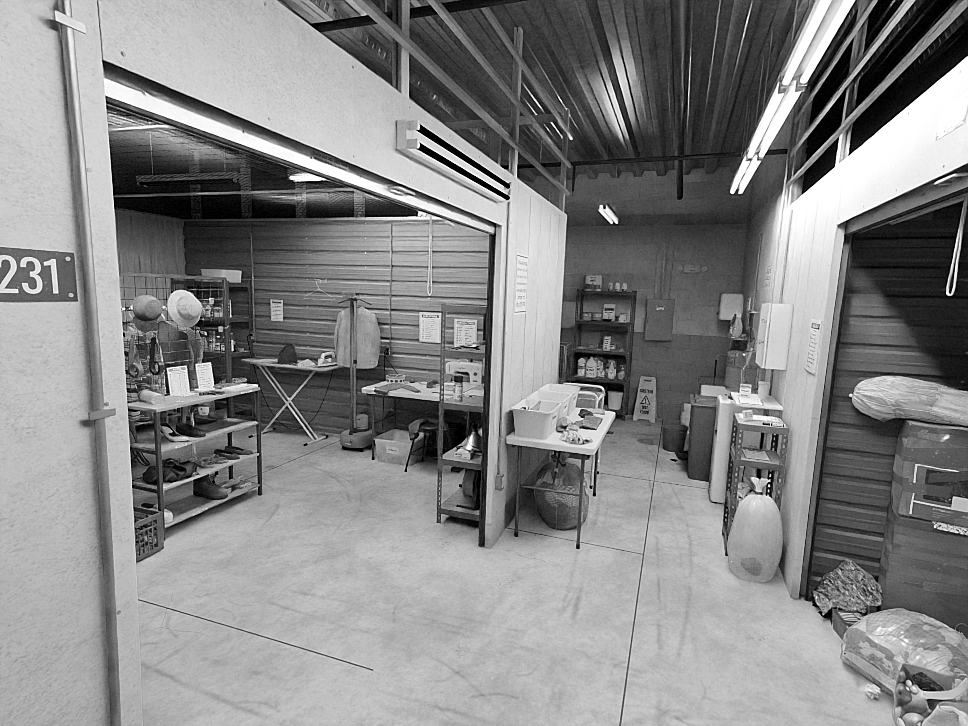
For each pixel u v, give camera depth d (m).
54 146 0.967
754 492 3.698
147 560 3.345
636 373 7.732
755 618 2.951
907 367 2.940
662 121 5.248
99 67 1.029
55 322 0.989
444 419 5.654
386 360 5.809
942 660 2.325
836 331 2.971
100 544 1.101
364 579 3.190
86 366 1.045
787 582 3.264
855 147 4.426
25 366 0.951
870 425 3.033
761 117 2.897
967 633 2.682
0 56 0.889
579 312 7.907
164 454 5.368
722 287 7.209
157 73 1.137
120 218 5.838
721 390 6.041
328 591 3.056
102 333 1.068
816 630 2.871
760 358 3.952
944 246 2.824
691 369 7.469
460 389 3.870
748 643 2.736
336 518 4.010
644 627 2.827
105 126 1.045
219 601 2.936
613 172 7.172
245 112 1.360
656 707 2.290
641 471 5.322
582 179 7.663
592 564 3.457
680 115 3.903
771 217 5.104
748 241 6.787
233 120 1.387
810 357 3.131
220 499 4.050
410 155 2.131
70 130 0.981
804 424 3.154
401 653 2.561
